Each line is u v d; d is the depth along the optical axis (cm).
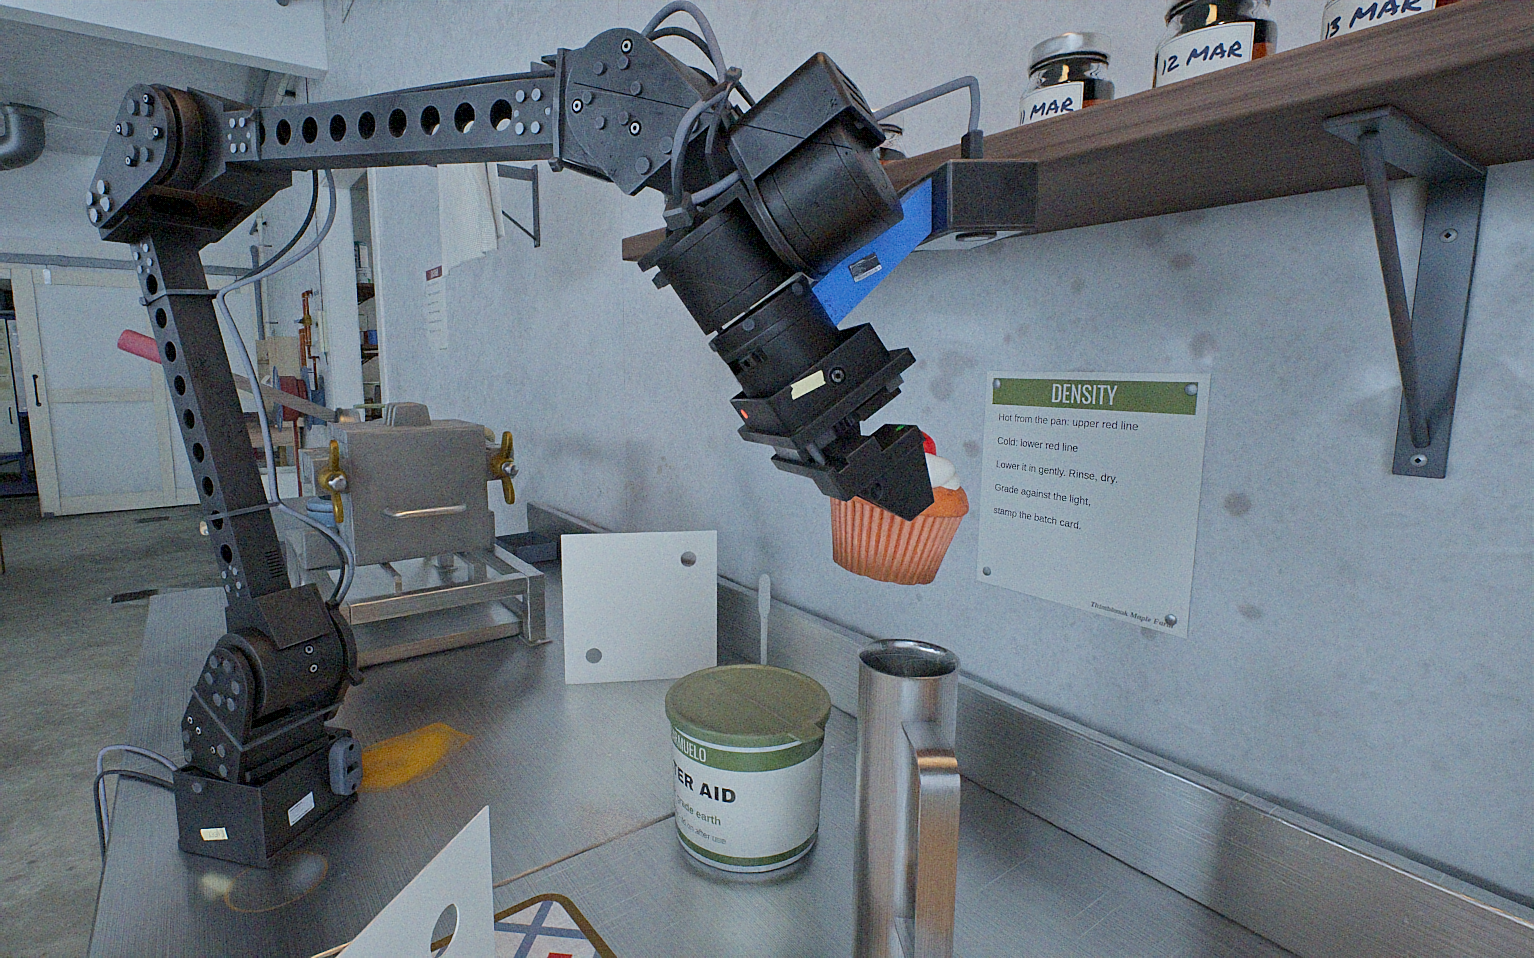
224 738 56.8
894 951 40.1
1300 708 51.5
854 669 81.9
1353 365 47.7
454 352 209.6
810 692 62.9
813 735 55.3
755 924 52.3
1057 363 64.0
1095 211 54.6
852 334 37.3
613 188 126.2
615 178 35.8
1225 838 52.5
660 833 62.3
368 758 73.8
